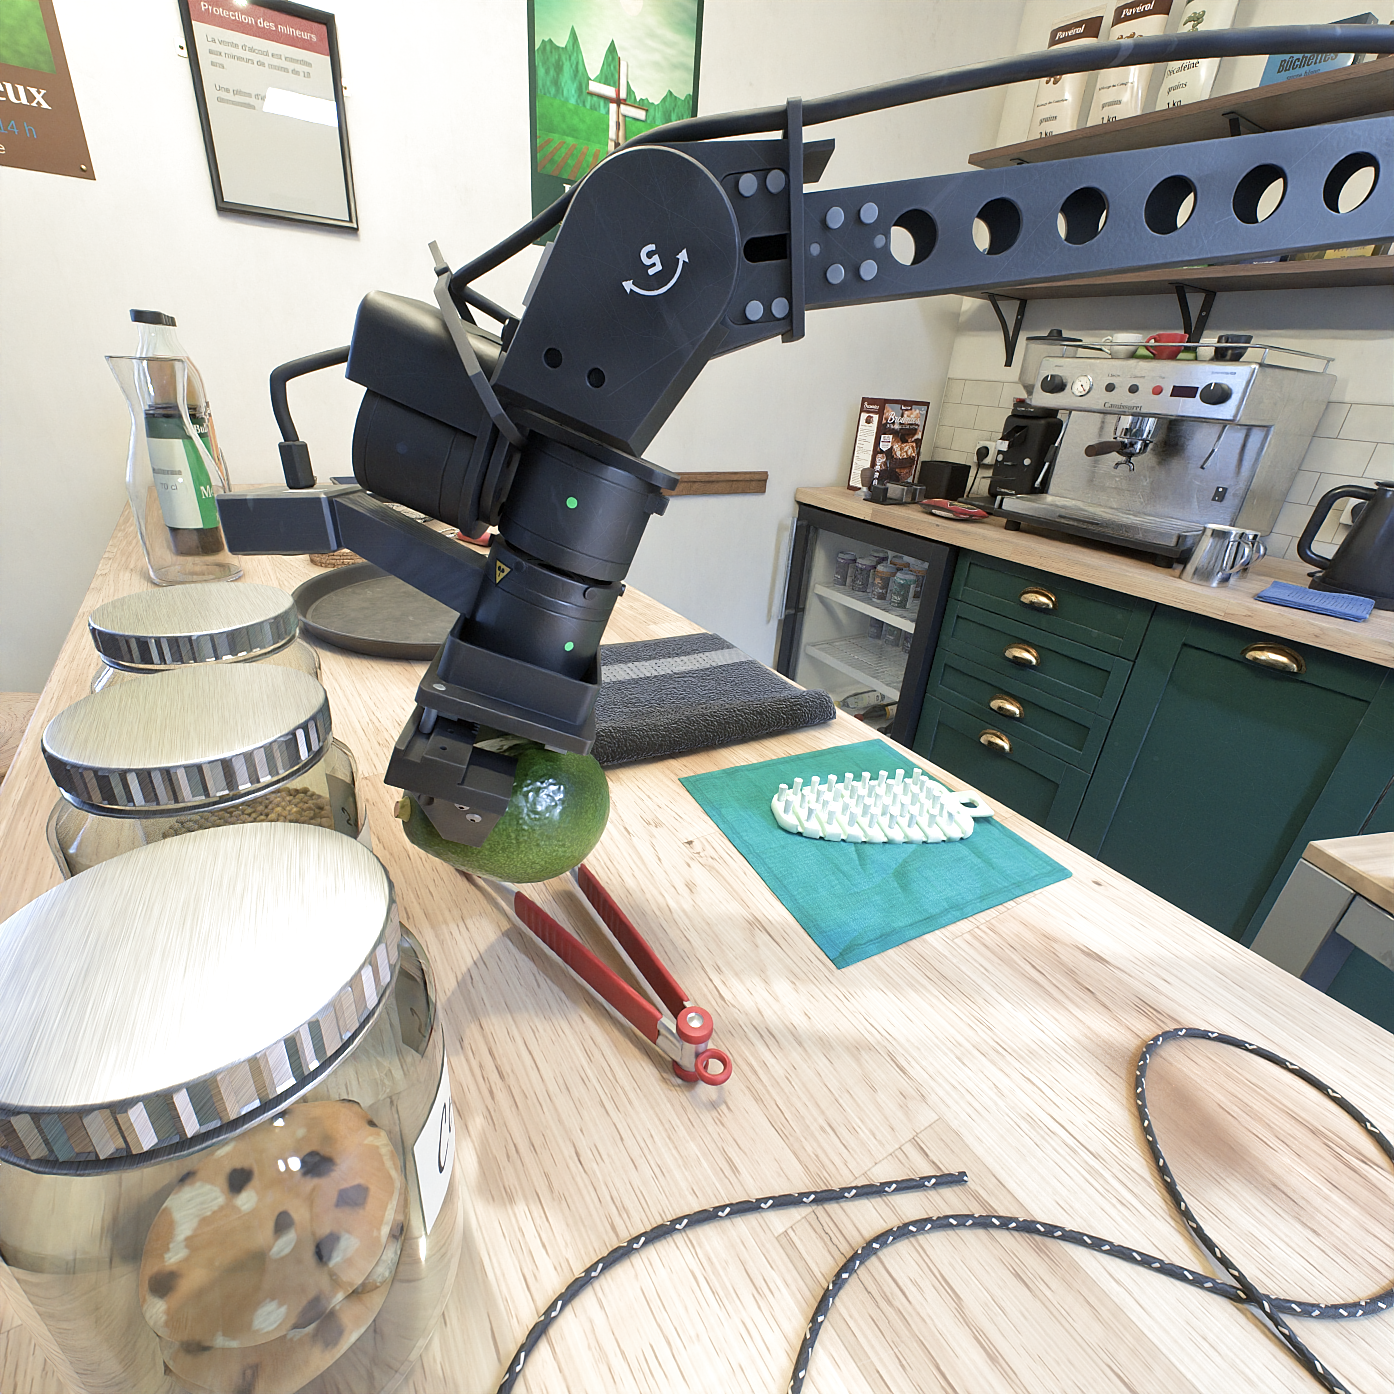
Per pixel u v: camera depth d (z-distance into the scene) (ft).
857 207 0.743
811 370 6.900
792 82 5.682
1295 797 4.277
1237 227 0.734
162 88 3.869
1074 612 5.236
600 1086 0.970
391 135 4.472
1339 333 5.122
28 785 1.507
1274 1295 0.796
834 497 6.914
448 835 0.956
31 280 3.896
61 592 4.509
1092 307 6.502
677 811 1.587
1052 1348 0.738
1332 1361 0.744
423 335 0.783
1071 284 5.892
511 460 0.897
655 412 0.767
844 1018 1.102
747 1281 0.773
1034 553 5.258
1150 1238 0.842
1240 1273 0.792
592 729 0.931
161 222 4.077
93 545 4.500
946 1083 1.011
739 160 0.691
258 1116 0.472
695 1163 0.885
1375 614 4.179
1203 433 5.123
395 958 0.582
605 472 0.843
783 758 1.834
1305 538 4.590
